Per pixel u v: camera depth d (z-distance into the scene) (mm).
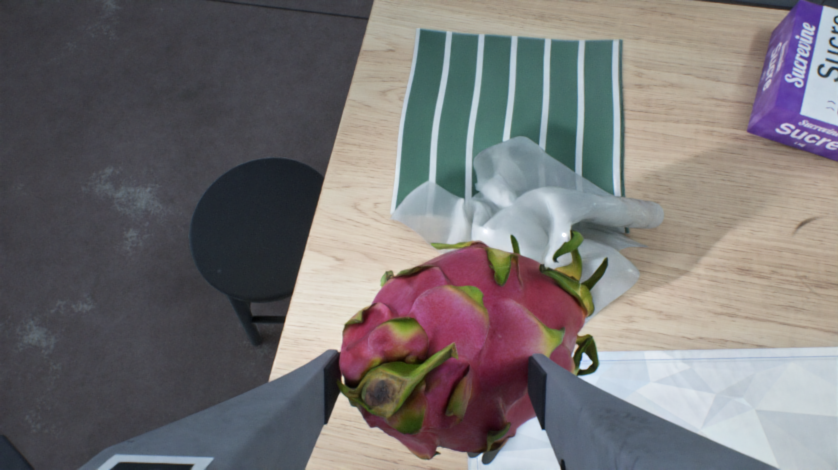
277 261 888
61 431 1227
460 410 139
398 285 168
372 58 662
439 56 658
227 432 87
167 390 1252
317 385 127
